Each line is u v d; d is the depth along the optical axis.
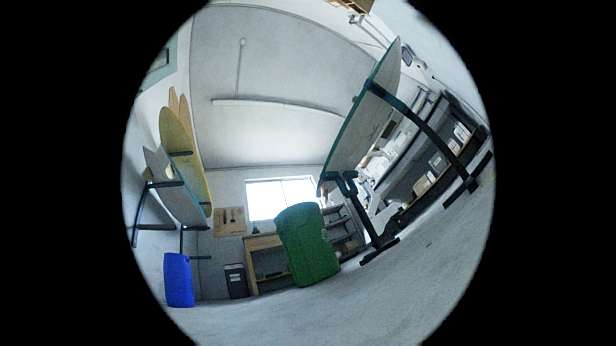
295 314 0.316
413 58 0.944
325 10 0.914
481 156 0.419
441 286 0.088
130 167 0.425
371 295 0.235
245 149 3.041
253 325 0.260
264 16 1.190
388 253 0.633
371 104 0.818
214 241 2.035
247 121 2.557
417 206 1.983
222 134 2.495
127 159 0.380
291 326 0.222
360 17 0.714
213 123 2.222
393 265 0.360
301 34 1.626
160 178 0.753
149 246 0.562
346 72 2.448
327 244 1.285
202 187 1.588
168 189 0.868
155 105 0.688
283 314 0.345
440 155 1.278
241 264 1.741
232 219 2.389
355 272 0.673
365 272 0.527
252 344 0.139
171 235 1.041
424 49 0.615
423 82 1.456
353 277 0.562
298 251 1.200
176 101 1.141
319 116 3.151
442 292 0.076
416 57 0.888
